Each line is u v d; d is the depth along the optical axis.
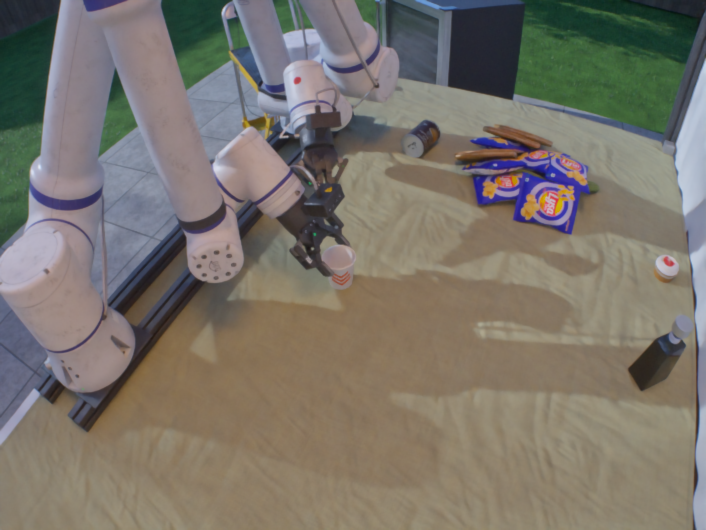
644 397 0.806
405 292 1.029
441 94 1.682
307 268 0.961
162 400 0.857
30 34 6.095
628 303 0.973
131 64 0.549
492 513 0.688
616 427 0.770
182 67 3.883
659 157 1.391
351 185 1.303
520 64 3.630
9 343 1.802
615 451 0.737
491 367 0.887
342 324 0.976
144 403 0.851
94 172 0.798
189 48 4.251
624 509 0.657
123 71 0.559
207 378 0.893
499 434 0.788
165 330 0.974
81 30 0.584
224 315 1.002
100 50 0.625
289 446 0.792
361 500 0.719
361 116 1.576
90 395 0.810
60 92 0.641
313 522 0.694
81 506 0.692
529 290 1.016
